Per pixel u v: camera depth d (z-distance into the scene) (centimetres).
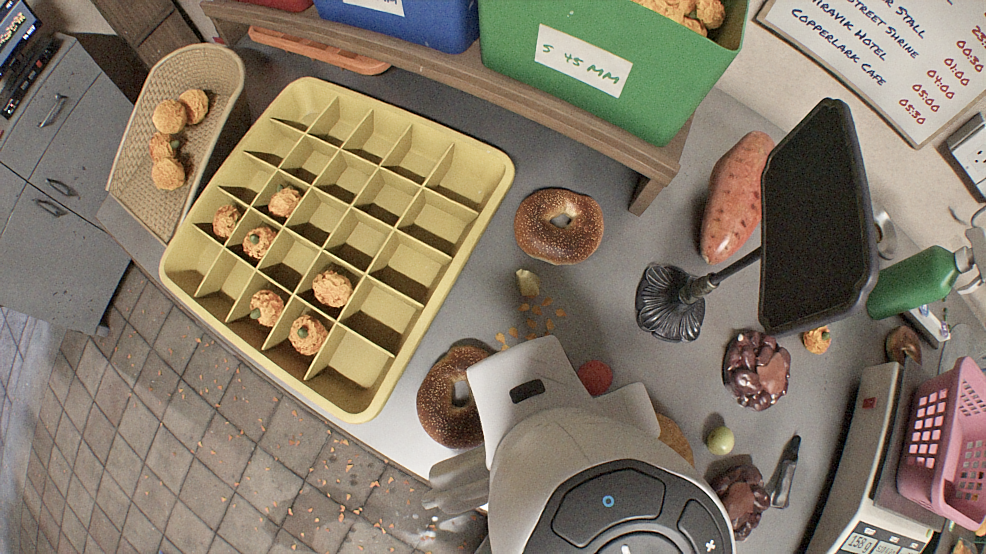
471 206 48.0
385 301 44.4
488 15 33.9
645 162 38.7
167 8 92.7
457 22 37.2
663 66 29.6
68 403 108.7
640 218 48.7
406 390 42.1
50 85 57.5
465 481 28.7
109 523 96.4
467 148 46.1
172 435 111.0
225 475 109.0
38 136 61.1
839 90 41.8
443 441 38.4
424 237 46.7
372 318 43.8
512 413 24.1
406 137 47.1
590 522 10.2
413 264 45.7
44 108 59.1
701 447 41.0
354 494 110.7
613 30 28.9
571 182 49.7
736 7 31.5
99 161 88.7
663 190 50.0
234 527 103.9
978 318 47.1
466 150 46.4
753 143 42.4
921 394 30.5
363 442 40.4
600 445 12.7
